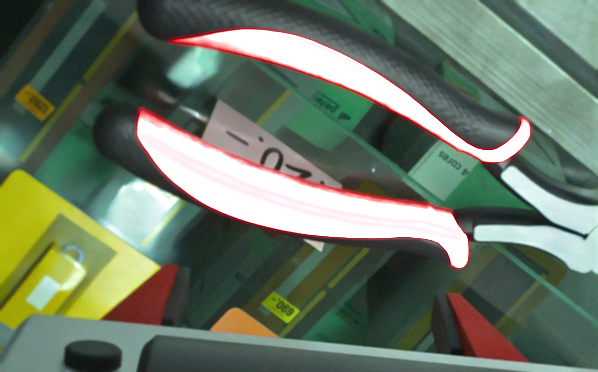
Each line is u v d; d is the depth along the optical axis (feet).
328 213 1.437
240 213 1.432
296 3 1.364
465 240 1.462
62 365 0.534
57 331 0.571
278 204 1.429
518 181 1.435
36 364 0.532
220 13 1.336
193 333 0.588
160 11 1.333
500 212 1.464
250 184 1.421
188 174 1.410
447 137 1.409
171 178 1.411
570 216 1.455
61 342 0.559
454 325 0.809
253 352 0.447
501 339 0.766
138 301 0.756
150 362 0.435
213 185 1.416
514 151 1.417
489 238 1.463
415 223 1.451
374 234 1.450
